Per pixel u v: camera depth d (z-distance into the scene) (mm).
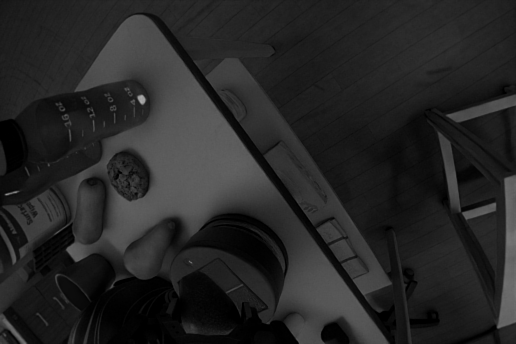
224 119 362
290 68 1017
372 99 977
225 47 596
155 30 339
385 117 988
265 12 960
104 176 461
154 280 493
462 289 1148
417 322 1175
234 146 372
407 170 1034
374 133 1021
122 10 1093
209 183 404
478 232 1031
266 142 830
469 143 553
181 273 366
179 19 1050
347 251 880
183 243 464
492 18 731
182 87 360
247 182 386
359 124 1025
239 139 366
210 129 372
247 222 392
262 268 334
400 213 1105
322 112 1047
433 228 1086
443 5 777
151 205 452
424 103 927
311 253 402
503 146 882
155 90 372
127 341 170
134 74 372
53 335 1497
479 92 847
